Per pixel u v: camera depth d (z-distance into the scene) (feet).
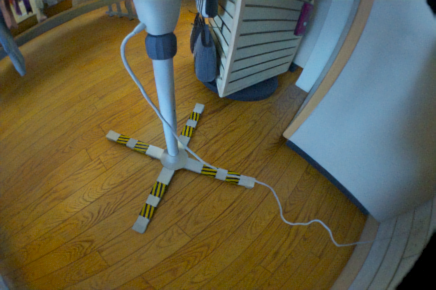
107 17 5.979
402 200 0.502
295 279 0.924
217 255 1.266
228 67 1.867
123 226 1.456
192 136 2.154
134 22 5.073
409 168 0.461
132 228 1.384
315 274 0.886
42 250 1.100
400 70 0.407
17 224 1.223
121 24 5.043
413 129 0.407
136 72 3.041
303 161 1.868
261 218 1.481
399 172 0.586
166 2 0.509
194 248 1.326
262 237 1.344
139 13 0.579
